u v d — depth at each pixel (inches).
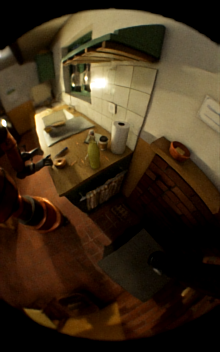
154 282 14.69
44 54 20.08
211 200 11.06
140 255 19.91
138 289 13.67
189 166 14.52
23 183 55.84
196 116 10.58
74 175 23.64
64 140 30.64
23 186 54.60
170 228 31.29
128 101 19.69
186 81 7.84
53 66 33.73
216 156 10.74
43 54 19.61
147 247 21.17
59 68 31.72
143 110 18.36
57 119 50.68
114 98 22.24
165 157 15.87
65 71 32.90
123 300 20.00
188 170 13.97
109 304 19.82
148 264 18.26
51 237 41.00
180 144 15.58
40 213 29.35
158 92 13.16
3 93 33.08
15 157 12.27
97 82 22.14
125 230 45.07
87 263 36.03
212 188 12.38
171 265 11.10
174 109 13.13
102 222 49.36
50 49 20.93
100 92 24.42
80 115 41.76
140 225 49.52
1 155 67.68
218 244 12.58
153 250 20.61
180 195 21.07
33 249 34.14
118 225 49.06
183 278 6.58
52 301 14.10
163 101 13.75
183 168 14.07
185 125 13.29
